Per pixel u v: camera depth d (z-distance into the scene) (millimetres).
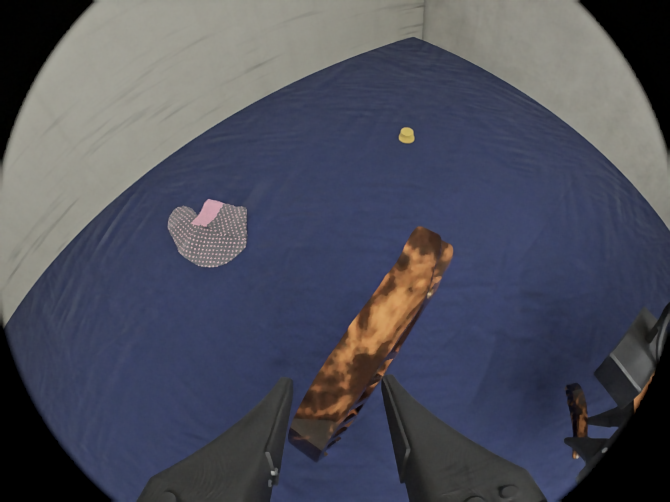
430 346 389
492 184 510
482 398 344
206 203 530
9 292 467
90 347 410
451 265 443
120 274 480
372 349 91
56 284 481
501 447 303
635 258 403
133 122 558
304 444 97
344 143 580
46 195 471
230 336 417
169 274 473
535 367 352
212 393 376
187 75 576
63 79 347
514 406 330
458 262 445
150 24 415
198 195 550
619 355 127
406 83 676
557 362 348
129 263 490
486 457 53
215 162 589
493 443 308
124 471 297
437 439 66
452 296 420
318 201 517
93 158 531
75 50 325
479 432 321
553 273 417
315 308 429
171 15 433
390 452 324
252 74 694
